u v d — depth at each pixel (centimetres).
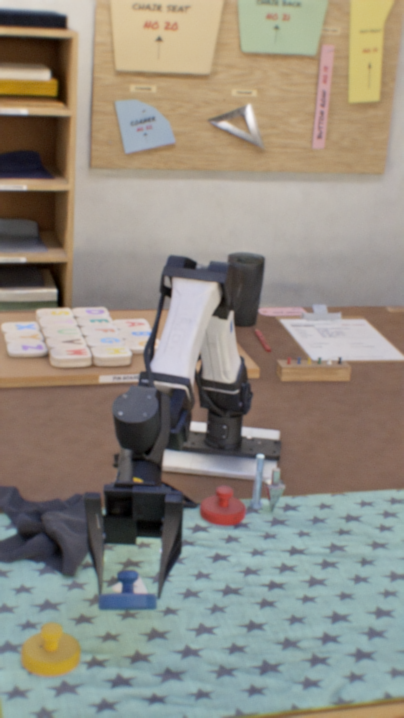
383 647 133.0
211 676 125.2
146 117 403.6
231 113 411.1
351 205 442.7
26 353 215.4
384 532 161.1
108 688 121.9
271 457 179.8
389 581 147.9
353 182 439.4
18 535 150.8
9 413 194.2
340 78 419.2
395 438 195.1
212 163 418.3
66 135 375.1
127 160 409.4
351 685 125.3
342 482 176.5
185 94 406.2
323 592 144.1
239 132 414.1
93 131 402.3
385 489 175.1
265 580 146.0
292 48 408.3
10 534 153.2
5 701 118.5
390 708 123.6
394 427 199.9
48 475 171.8
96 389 208.0
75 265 422.1
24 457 177.5
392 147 438.3
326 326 254.3
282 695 122.8
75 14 389.0
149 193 419.4
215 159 418.0
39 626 132.4
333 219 442.9
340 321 258.8
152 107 402.9
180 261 149.2
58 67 392.1
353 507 168.1
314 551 154.3
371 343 244.6
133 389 132.6
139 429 129.2
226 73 407.3
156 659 127.6
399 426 200.6
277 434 190.5
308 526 161.3
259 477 163.8
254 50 405.0
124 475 131.0
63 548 144.8
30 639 126.7
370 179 440.8
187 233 429.1
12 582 141.4
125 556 149.6
